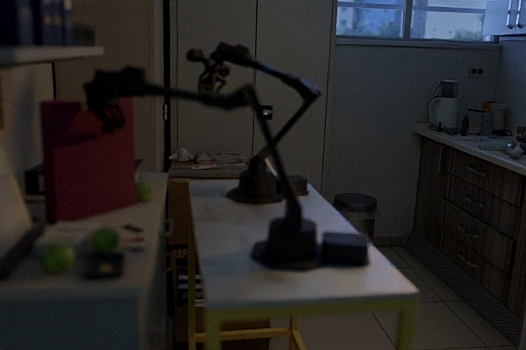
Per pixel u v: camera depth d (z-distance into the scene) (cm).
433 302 294.0
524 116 327.7
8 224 113.4
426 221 352.7
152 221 136.0
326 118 301.4
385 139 357.5
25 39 93.1
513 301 256.3
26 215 124.2
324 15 287.6
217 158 276.5
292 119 170.4
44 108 125.0
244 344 228.9
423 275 329.4
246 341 228.7
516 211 254.1
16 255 105.3
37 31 104.6
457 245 311.0
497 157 259.6
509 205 259.8
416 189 369.4
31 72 192.3
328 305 110.5
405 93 351.8
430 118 341.0
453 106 337.3
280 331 220.3
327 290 112.6
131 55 222.1
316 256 128.6
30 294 97.3
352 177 360.8
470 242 293.2
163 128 284.3
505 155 266.6
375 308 112.9
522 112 329.7
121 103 139.5
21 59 91.8
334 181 359.7
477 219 288.2
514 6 313.9
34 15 103.8
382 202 368.3
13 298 97.0
